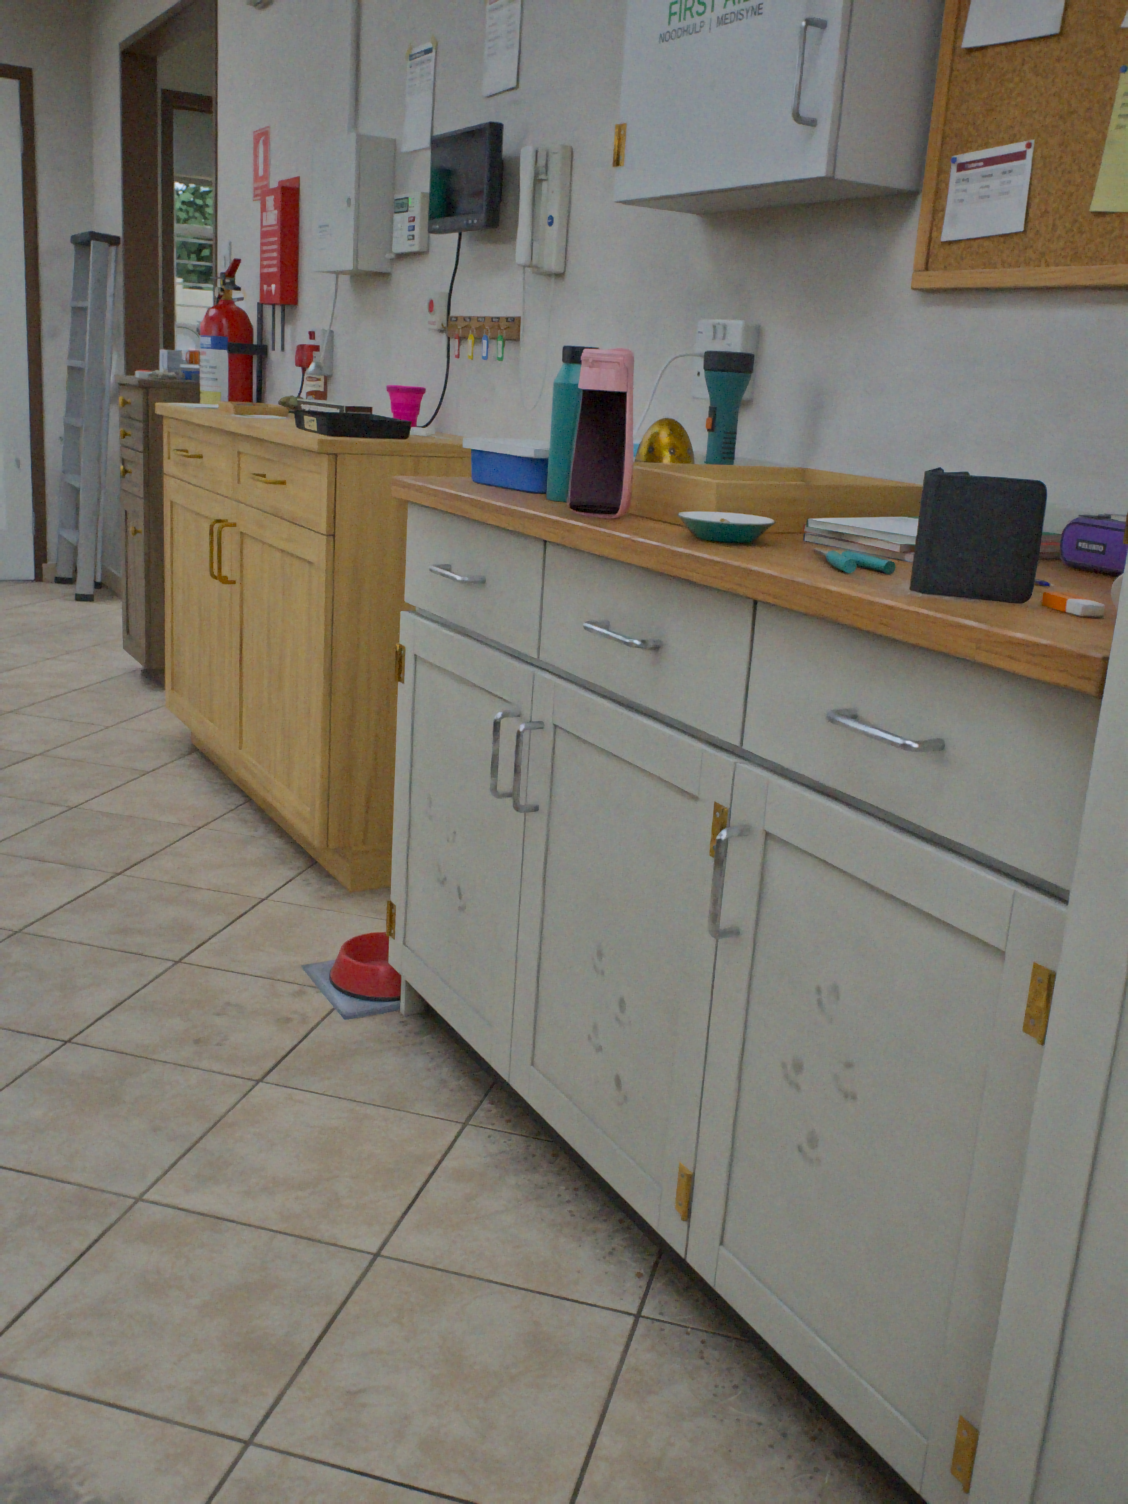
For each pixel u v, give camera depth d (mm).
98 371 5555
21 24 5552
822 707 1308
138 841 3040
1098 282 1545
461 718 1994
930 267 1768
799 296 2011
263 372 4103
